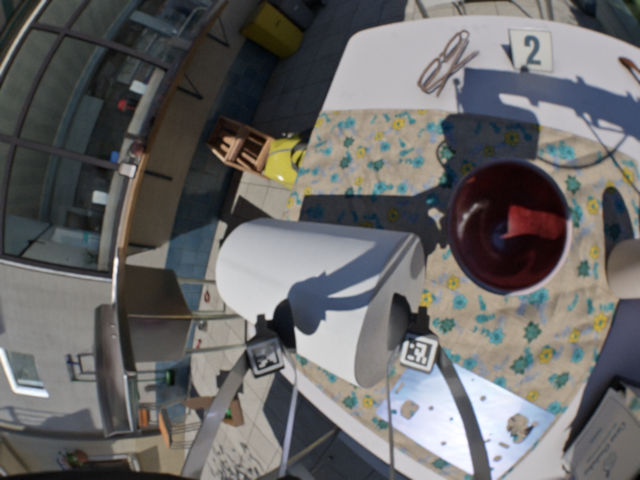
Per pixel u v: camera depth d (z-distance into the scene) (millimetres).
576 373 86
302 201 394
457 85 228
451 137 233
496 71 185
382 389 239
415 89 273
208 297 2146
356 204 319
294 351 136
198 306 2303
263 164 1670
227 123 1816
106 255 1736
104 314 1209
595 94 81
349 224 322
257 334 120
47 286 1159
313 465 999
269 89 2100
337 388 281
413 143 269
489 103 197
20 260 978
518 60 150
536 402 110
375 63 329
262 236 242
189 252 2110
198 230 2124
